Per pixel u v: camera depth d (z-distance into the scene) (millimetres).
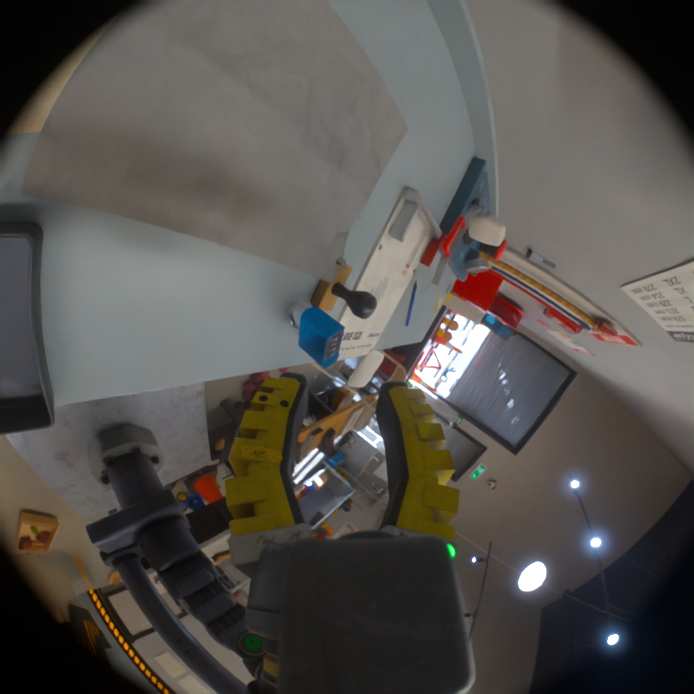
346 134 173
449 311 3464
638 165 124
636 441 2108
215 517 858
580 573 2225
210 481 1636
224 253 167
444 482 78
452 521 3947
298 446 1660
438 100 216
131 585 163
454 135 291
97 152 58
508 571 3193
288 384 108
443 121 251
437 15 101
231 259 174
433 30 122
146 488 284
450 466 75
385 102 173
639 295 374
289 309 251
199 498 1746
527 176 374
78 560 726
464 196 402
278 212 180
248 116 110
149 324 145
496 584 3284
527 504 3188
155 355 161
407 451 83
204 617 159
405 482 72
